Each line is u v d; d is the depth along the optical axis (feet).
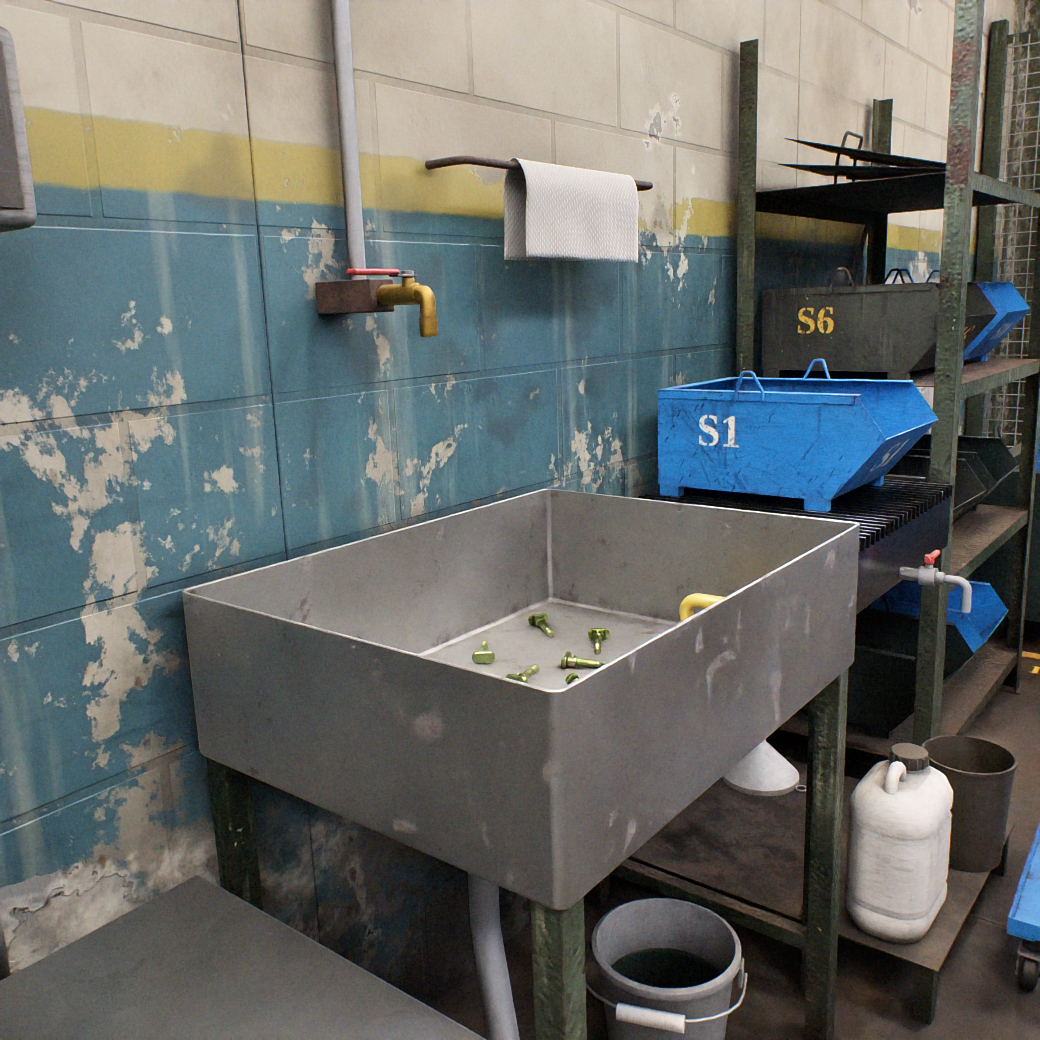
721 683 3.285
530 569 5.258
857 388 6.078
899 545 5.285
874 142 8.694
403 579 4.485
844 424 5.196
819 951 4.635
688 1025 4.296
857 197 7.228
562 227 4.800
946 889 5.154
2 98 2.563
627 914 4.836
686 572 4.851
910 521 5.364
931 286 6.342
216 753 3.609
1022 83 12.740
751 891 5.429
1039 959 5.017
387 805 3.030
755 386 6.500
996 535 7.633
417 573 4.556
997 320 7.295
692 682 3.112
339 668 3.053
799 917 5.187
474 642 4.790
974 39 5.679
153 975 2.812
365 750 3.048
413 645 4.585
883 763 5.140
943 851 4.986
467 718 2.732
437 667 2.770
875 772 5.049
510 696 2.612
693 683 3.118
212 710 3.570
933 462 6.266
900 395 5.924
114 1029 2.603
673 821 6.187
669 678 2.985
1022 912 5.201
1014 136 12.864
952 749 5.837
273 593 3.901
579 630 4.912
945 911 5.195
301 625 3.135
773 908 5.271
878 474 5.833
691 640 3.076
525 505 5.164
